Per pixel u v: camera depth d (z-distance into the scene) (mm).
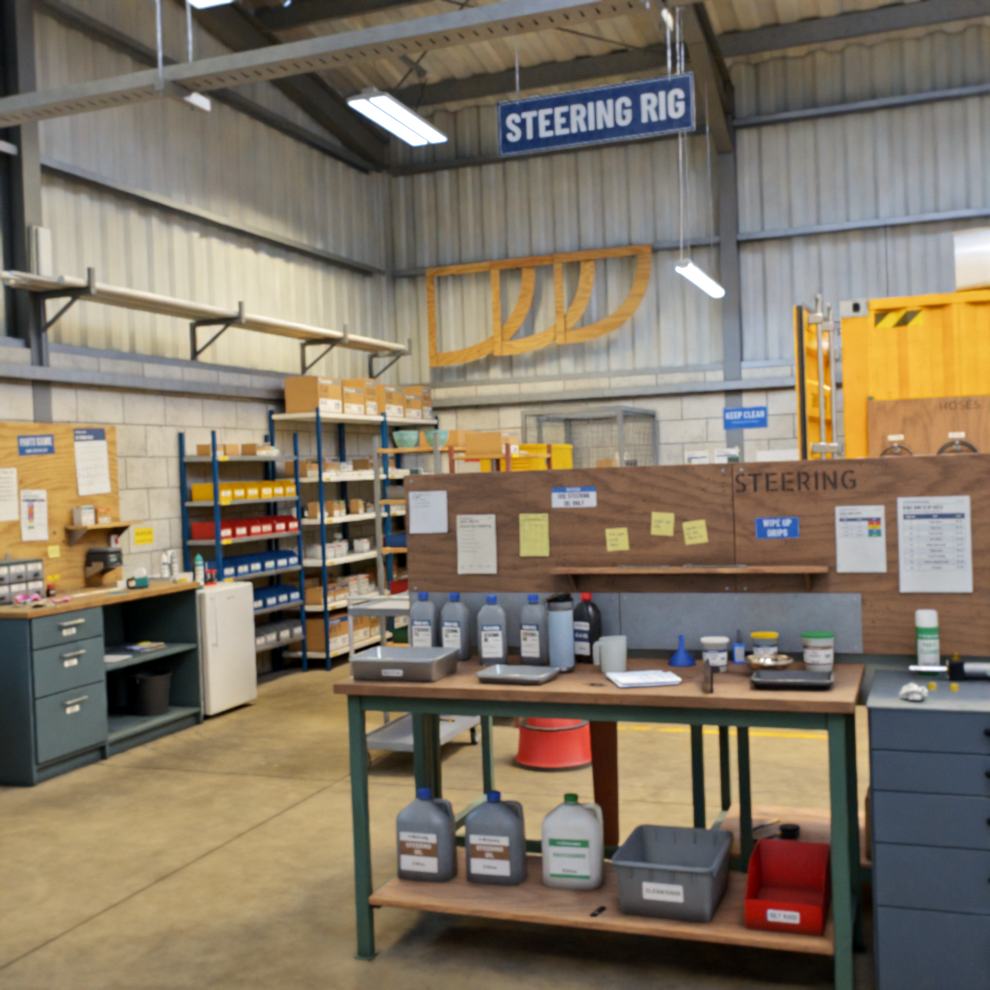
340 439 10427
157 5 3932
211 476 8619
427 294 11462
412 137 9507
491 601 3907
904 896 3129
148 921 4100
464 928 3930
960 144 9880
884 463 3639
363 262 11537
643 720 3374
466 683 3594
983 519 3542
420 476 4207
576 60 10423
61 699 6185
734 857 3941
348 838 4953
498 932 3885
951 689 3301
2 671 6050
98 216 7831
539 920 3503
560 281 10930
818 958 3589
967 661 3623
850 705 3123
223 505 8761
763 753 6121
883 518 3642
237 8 9264
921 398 7277
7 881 4574
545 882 3748
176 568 7799
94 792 5850
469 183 11465
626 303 10720
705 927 3368
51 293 6915
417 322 11722
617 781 4312
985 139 9810
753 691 3300
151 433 7965
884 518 3644
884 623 3654
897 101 9887
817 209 10307
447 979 3540
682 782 5625
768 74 10399
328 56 3788
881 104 9933
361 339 10140
